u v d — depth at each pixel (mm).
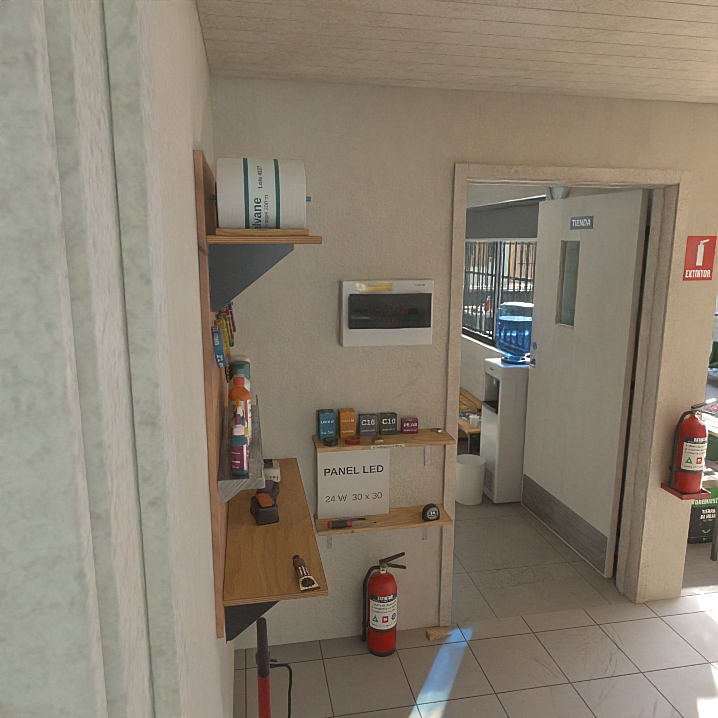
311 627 2727
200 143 1536
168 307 794
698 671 2556
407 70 2118
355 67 2085
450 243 2501
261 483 1470
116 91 191
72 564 163
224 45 1856
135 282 203
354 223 2410
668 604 3029
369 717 2301
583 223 3313
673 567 3048
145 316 206
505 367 3970
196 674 998
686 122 2593
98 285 169
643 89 2366
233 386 1746
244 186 1354
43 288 149
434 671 2549
